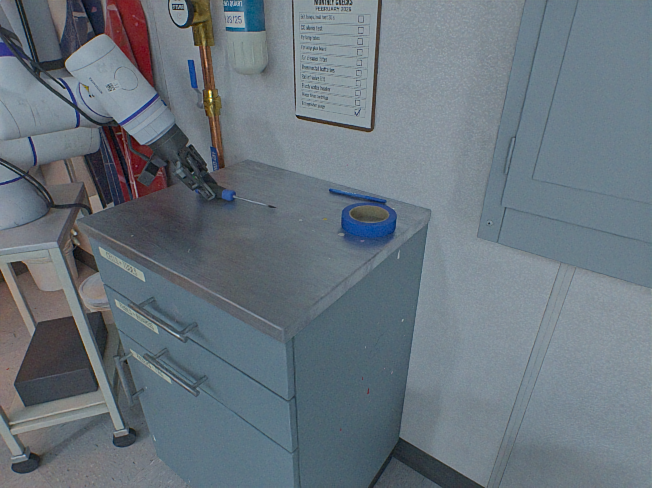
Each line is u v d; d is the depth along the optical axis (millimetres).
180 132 897
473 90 793
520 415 1028
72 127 878
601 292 803
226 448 925
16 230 1077
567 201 657
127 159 1432
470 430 1149
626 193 605
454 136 850
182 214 909
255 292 667
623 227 626
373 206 892
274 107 1101
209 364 803
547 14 578
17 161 1075
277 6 973
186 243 800
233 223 874
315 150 1077
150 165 905
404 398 1256
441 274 1001
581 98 591
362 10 849
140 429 1477
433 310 1059
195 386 810
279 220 887
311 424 773
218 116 1164
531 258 857
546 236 702
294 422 721
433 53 809
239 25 916
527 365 961
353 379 874
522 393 999
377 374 988
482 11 732
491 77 766
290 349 638
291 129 1096
